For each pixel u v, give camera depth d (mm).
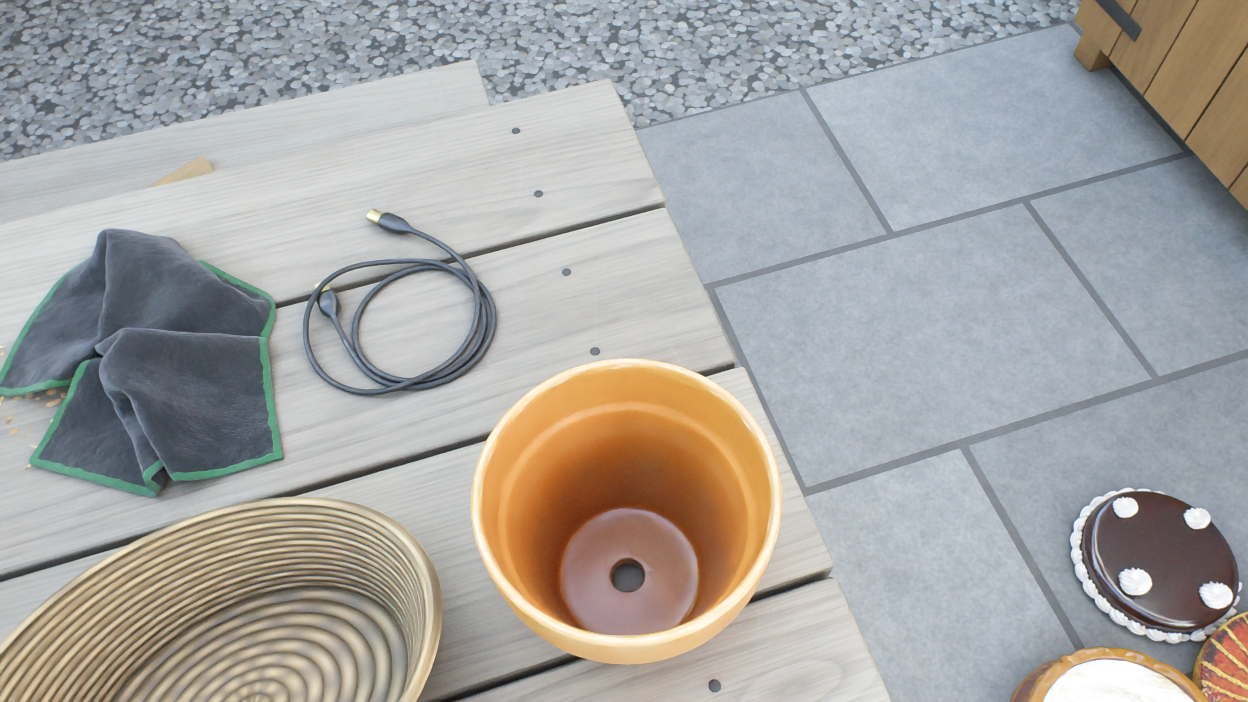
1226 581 1237
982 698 1200
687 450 487
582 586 516
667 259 654
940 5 1947
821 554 535
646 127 1776
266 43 1943
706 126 1773
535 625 398
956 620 1255
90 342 607
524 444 463
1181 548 1263
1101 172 1682
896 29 1910
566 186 695
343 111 1177
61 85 1890
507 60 1893
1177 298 1528
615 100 743
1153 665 1150
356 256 664
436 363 613
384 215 670
